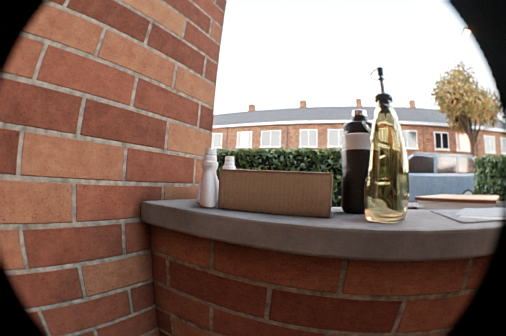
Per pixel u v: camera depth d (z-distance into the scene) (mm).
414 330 231
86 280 324
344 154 437
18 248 209
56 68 266
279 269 350
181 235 441
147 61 453
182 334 433
